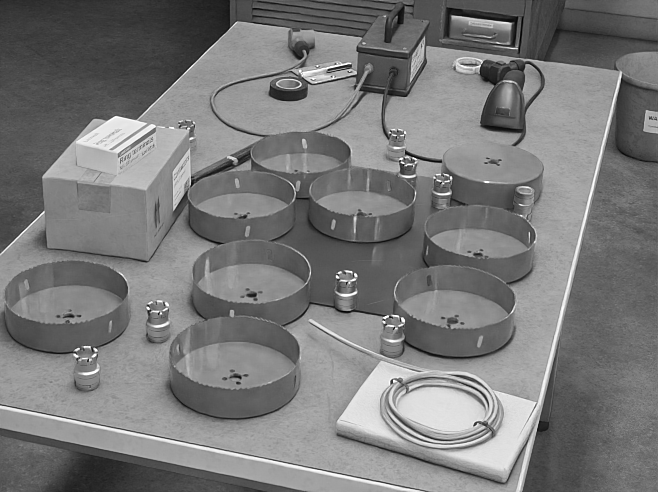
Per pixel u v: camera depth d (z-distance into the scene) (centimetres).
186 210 196.1
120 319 165.7
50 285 174.7
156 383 158.1
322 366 162.4
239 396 150.9
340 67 244.2
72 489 261.3
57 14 492.8
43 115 414.3
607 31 493.2
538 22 404.1
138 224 180.0
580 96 238.7
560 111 232.5
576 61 469.6
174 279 178.9
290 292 175.4
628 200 377.6
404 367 157.7
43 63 451.1
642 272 342.6
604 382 299.2
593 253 350.3
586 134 224.5
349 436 149.7
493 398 152.4
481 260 177.7
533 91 240.0
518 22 383.1
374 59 234.0
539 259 187.0
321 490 146.2
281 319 169.0
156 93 432.3
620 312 325.3
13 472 265.2
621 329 318.6
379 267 183.0
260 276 178.5
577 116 230.9
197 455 148.7
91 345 163.4
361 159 213.1
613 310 326.0
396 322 164.8
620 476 270.6
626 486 268.0
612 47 482.8
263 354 163.1
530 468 271.8
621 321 321.7
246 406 151.8
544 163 214.1
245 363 161.3
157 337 165.2
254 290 175.6
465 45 389.0
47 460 268.8
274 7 400.0
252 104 230.6
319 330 169.3
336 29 398.0
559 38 489.1
